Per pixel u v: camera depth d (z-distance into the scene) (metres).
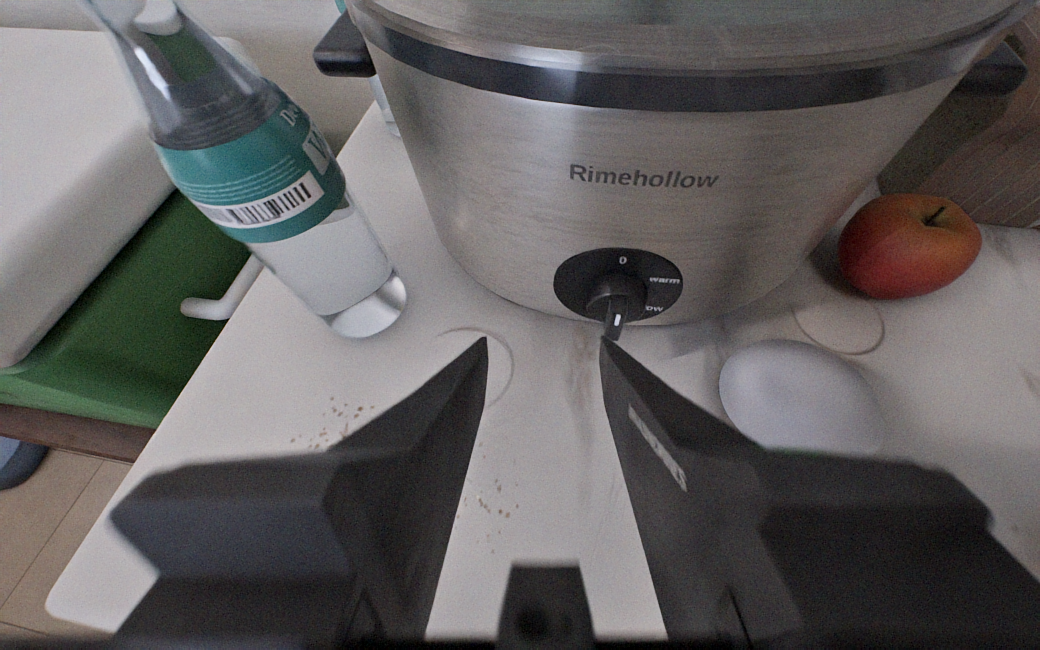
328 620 0.051
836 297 0.282
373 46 0.165
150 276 0.317
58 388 0.289
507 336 0.276
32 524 0.911
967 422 0.235
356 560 0.055
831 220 0.201
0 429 0.548
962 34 0.122
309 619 0.051
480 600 0.200
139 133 0.299
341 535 0.051
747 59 0.116
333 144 0.583
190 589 0.054
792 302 0.282
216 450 0.243
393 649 0.056
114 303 0.295
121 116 0.304
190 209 0.342
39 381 0.277
